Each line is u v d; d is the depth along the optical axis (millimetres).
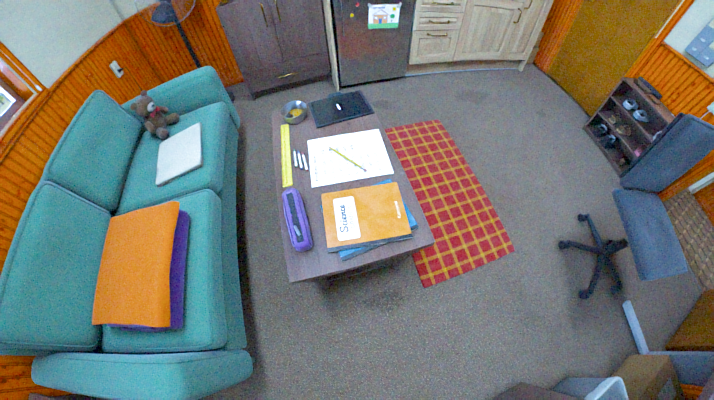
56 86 595
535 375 726
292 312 975
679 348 490
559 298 886
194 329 564
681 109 703
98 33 837
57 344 347
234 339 708
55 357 337
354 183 761
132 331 540
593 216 1080
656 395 368
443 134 1441
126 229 606
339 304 987
